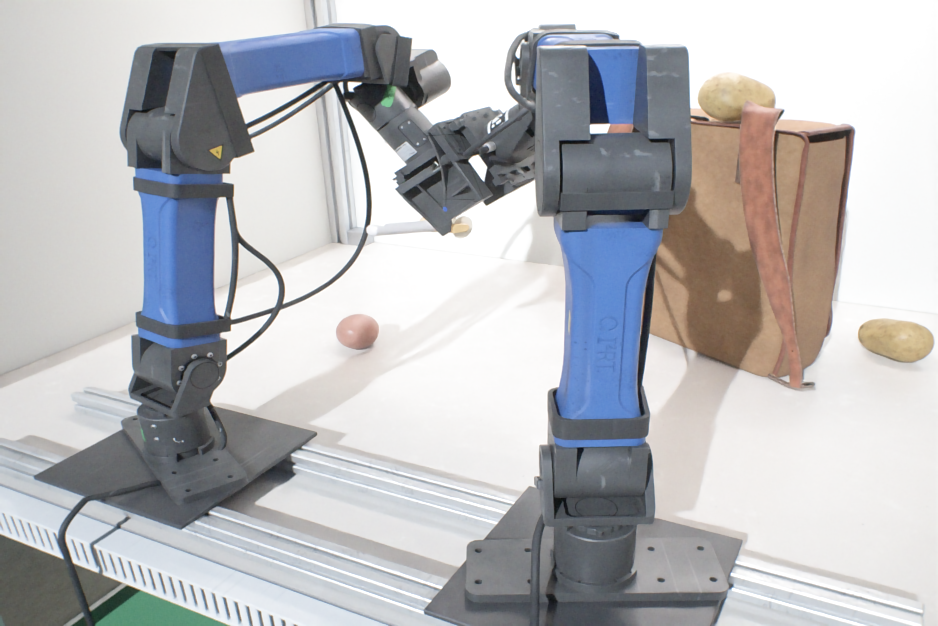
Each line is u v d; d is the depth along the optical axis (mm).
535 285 1424
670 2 1236
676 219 1084
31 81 1058
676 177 497
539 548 607
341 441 924
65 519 726
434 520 779
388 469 818
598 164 496
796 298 991
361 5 1471
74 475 806
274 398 1028
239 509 802
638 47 524
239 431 885
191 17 1263
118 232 1228
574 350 558
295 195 1570
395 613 661
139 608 1326
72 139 1128
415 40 1454
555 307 1319
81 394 988
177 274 752
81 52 1112
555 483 598
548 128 495
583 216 507
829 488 819
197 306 778
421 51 932
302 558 689
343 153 1617
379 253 1624
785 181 935
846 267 1294
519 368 1101
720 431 931
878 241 1255
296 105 1518
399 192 904
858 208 1247
